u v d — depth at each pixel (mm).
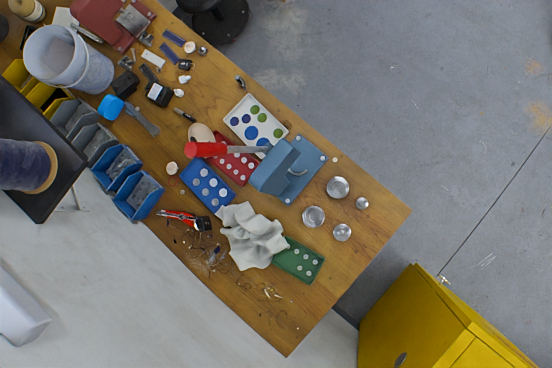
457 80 2006
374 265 1941
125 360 598
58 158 717
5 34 1187
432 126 1990
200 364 743
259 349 985
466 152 1969
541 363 1846
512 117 1973
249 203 1091
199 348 790
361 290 1933
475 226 1933
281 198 1068
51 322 550
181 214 1077
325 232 1073
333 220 1075
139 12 1129
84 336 575
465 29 2031
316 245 1071
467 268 1915
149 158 1121
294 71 2056
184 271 1054
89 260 749
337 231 1050
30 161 654
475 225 1933
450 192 1955
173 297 890
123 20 1129
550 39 2002
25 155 646
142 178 1101
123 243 916
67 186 717
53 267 650
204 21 2022
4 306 485
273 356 1006
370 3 2072
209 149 586
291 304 1059
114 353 592
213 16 2022
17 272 582
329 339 1436
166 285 913
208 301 1011
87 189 995
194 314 898
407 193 1966
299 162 1074
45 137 723
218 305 1034
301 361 1100
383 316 1556
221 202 1093
